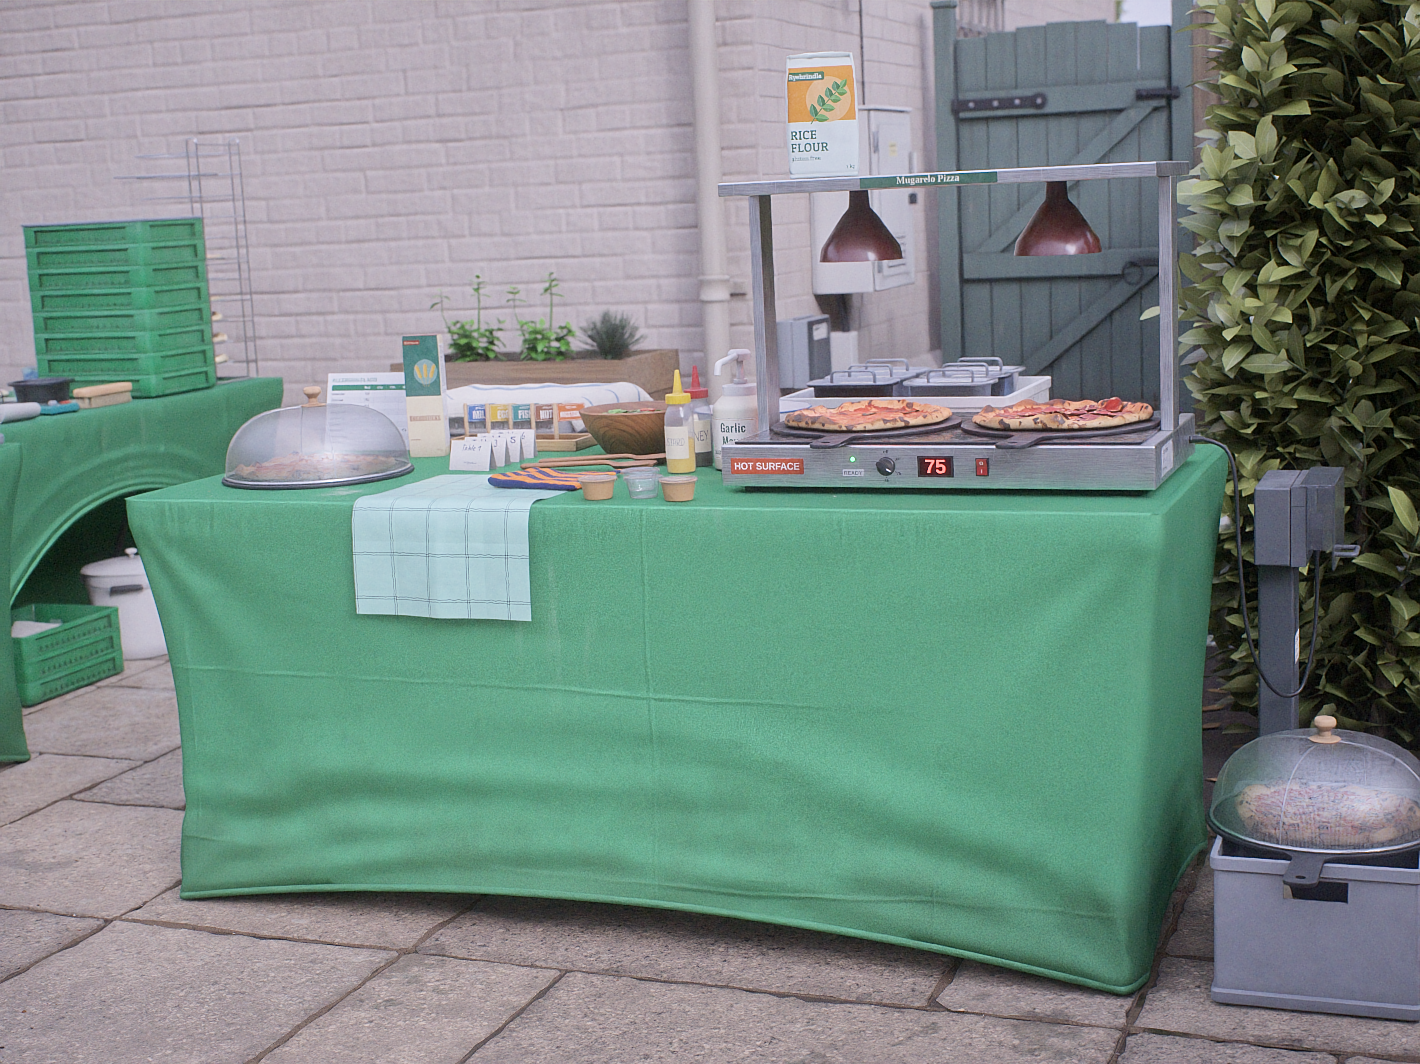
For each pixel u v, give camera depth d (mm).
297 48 6369
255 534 3465
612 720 3277
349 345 6483
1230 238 3836
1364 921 2883
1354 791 3161
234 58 6458
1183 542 3089
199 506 3497
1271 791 2961
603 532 3218
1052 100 7226
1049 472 3067
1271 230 3835
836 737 3143
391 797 3461
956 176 3082
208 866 3616
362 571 3376
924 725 3086
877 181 3129
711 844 3239
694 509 3152
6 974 3340
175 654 3603
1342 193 3775
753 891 3212
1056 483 3066
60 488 5142
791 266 6131
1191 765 3417
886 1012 3014
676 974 3201
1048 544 2953
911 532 3027
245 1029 3064
